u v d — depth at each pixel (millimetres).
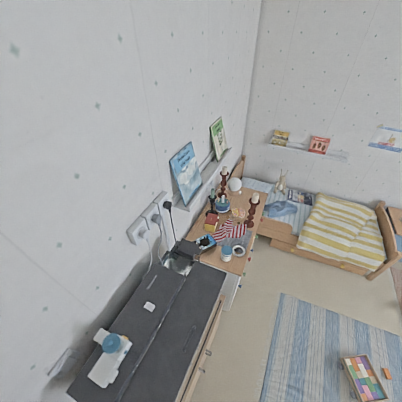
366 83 1497
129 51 511
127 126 593
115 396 535
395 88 1435
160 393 558
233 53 1218
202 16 775
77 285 583
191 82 857
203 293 787
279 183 2283
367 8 1237
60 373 593
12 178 354
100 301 707
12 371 448
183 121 897
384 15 1223
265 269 1983
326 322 1588
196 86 909
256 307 1713
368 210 1953
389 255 1647
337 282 1846
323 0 1304
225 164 1833
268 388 1292
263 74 1779
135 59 538
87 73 427
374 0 1199
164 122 764
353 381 1234
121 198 665
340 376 1317
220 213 1499
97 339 615
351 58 1442
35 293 459
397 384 1257
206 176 1236
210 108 1138
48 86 364
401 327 1524
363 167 1910
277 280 1891
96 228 596
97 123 493
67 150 441
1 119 313
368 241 1744
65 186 463
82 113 447
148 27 542
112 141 557
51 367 563
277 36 1552
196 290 797
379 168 1848
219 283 816
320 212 1971
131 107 584
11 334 426
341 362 1353
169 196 988
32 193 396
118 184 632
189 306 750
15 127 335
